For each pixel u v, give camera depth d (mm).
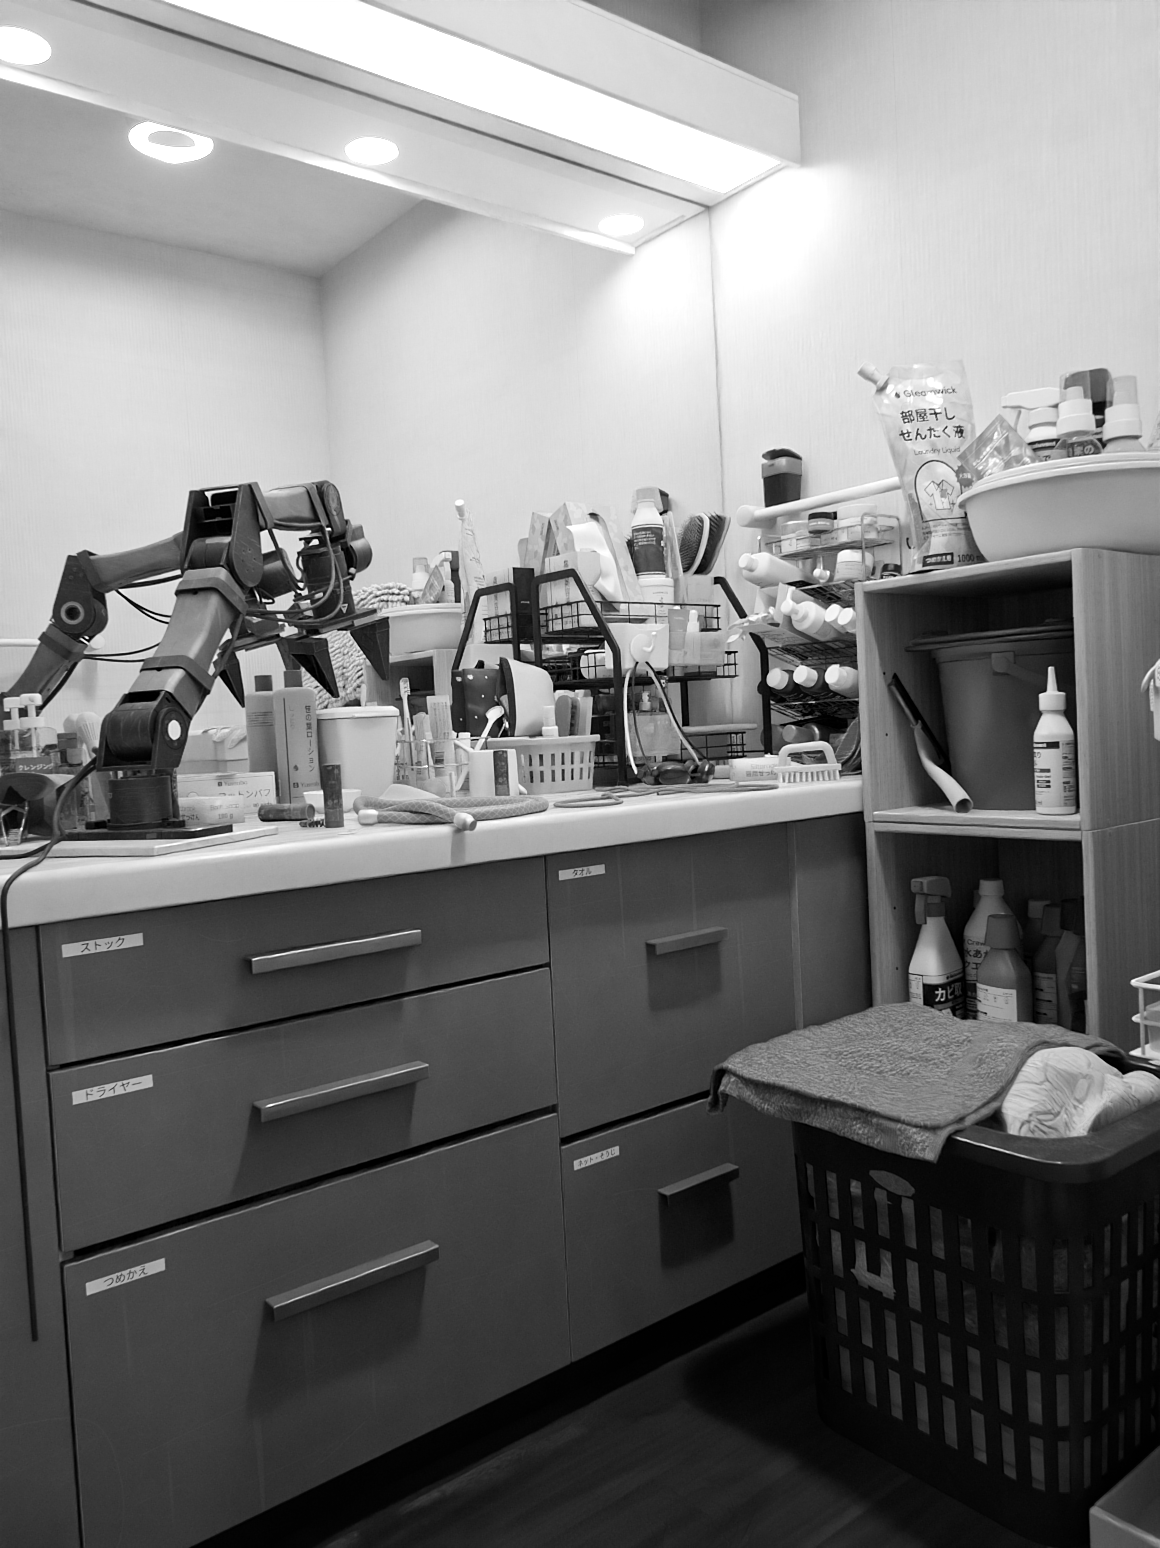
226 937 1196
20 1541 1075
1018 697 1617
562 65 1839
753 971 1682
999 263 1894
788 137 2168
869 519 2020
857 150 2095
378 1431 1306
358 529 1731
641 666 1932
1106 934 1496
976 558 1756
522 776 1877
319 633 1670
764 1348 1624
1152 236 1703
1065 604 1826
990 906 1743
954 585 1696
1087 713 1469
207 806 1513
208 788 1644
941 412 1753
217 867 1157
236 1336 1203
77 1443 1107
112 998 1125
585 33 1867
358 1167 1658
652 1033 1560
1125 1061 1412
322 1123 1263
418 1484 1369
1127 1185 1231
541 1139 1446
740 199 2320
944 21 1942
